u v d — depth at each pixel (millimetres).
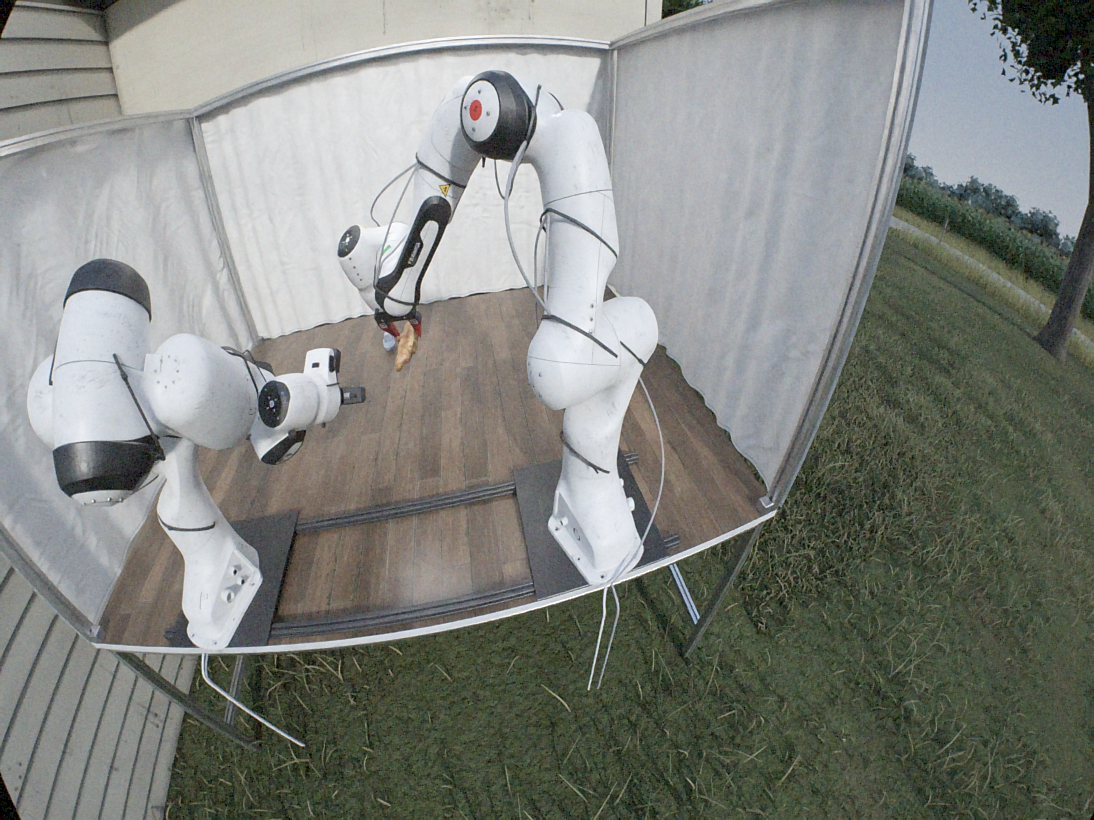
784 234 669
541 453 922
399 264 610
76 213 424
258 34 872
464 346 1306
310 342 1370
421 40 1034
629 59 1160
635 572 693
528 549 694
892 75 346
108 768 447
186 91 837
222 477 809
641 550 680
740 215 804
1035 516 1307
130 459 206
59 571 348
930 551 1371
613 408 587
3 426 241
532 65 1219
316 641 548
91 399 170
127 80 677
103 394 181
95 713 473
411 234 577
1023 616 944
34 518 302
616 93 1312
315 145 1125
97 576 457
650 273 1342
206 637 470
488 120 402
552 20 1210
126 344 208
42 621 376
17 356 281
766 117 640
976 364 3065
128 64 650
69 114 470
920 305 4446
